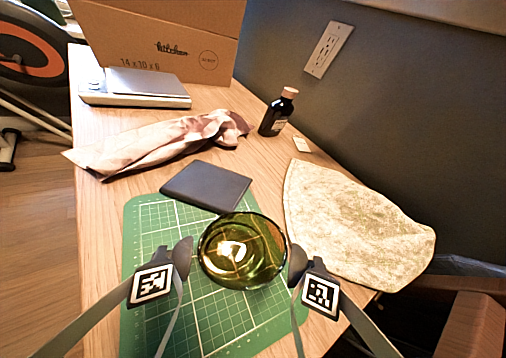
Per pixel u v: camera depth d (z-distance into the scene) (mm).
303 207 268
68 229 724
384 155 349
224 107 467
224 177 257
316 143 480
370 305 390
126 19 349
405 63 278
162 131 254
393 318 350
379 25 288
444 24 234
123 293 77
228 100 507
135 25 362
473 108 238
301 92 463
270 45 495
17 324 519
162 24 376
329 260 216
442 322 274
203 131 320
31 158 903
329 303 85
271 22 464
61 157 954
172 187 220
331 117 416
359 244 222
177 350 134
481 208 264
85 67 358
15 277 586
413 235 220
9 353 480
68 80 709
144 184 234
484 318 145
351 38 327
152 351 131
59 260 647
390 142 333
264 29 492
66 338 50
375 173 376
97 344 128
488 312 150
